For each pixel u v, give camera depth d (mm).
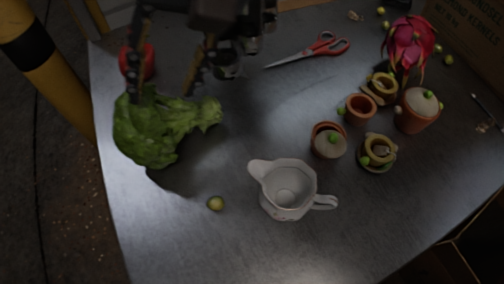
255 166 353
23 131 1459
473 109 493
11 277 1014
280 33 609
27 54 619
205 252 377
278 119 489
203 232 392
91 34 605
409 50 460
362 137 466
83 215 1193
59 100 801
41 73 689
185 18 652
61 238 1131
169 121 404
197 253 376
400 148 453
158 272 361
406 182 420
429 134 465
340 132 425
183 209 410
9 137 1439
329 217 398
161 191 425
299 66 554
